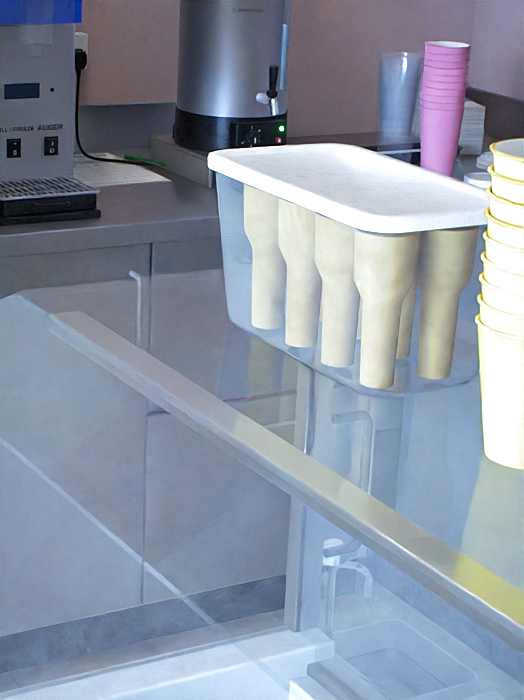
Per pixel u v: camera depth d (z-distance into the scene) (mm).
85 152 3538
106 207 3111
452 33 4050
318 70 3881
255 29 3286
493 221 1027
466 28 4068
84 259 2991
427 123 3352
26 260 2932
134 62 3629
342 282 1212
